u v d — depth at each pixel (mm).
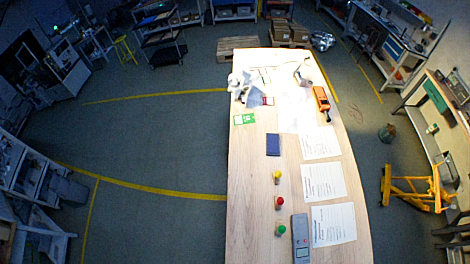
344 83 2046
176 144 1672
